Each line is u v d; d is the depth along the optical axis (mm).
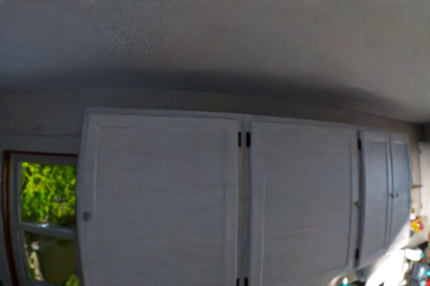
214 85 896
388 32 401
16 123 733
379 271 734
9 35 350
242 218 631
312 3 369
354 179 731
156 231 555
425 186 1223
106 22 424
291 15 421
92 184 527
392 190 790
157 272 534
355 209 714
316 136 717
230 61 675
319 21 427
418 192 1293
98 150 550
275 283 606
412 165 1303
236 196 617
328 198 696
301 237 650
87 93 849
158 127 596
